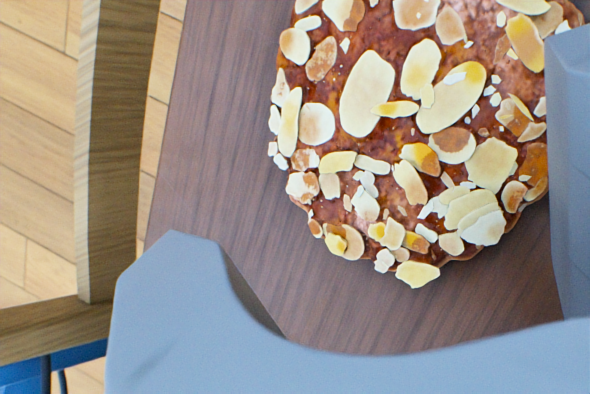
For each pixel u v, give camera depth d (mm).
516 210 157
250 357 64
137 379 71
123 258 419
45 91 1057
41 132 1098
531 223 168
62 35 998
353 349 208
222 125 190
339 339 208
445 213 163
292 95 164
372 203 167
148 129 1014
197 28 179
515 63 142
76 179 366
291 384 59
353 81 155
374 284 194
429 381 53
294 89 163
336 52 154
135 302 89
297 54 158
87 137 350
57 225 1182
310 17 155
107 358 81
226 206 202
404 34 146
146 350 75
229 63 180
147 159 1040
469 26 141
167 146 200
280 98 167
